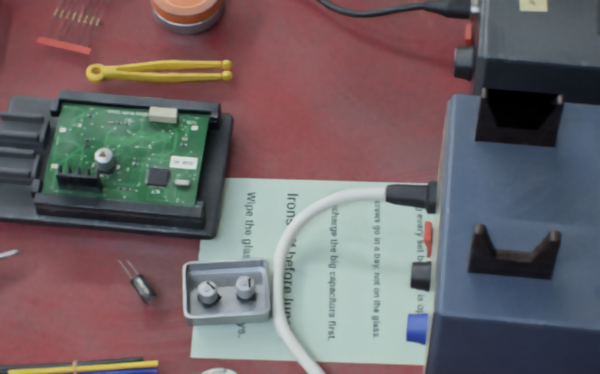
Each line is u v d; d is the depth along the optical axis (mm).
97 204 1117
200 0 1223
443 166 1030
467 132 1038
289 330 1085
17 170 1133
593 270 981
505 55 1105
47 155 1160
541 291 973
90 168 1138
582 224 1000
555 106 994
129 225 1127
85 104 1171
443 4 1214
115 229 1129
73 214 1126
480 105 1002
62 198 1120
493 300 970
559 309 966
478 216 1003
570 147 1032
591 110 1048
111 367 1067
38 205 1121
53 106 1164
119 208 1115
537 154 1029
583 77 1110
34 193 1125
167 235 1128
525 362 1003
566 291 973
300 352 1075
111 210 1116
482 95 996
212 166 1155
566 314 964
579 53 1105
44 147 1159
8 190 1144
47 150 1163
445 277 979
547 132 1018
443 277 979
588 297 971
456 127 1041
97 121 1160
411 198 1108
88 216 1126
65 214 1127
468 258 986
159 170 1134
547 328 963
